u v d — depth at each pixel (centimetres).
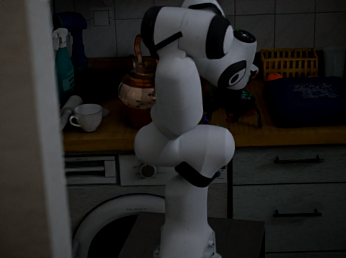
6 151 77.8
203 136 193.1
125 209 252.3
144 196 253.6
